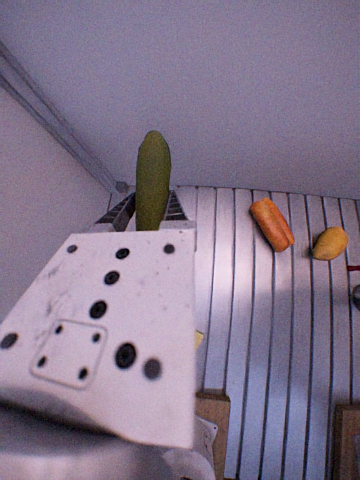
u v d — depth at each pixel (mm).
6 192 169
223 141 246
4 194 167
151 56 137
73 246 77
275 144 235
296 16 98
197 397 295
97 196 368
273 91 158
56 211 251
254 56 129
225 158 287
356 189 309
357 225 337
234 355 318
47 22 110
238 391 302
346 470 232
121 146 276
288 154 251
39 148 203
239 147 254
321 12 93
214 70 146
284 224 310
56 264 71
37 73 151
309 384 293
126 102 190
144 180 117
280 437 273
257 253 355
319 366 292
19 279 194
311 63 125
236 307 338
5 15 103
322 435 263
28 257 206
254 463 268
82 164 295
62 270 67
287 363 302
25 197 194
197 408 290
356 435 242
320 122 183
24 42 122
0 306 170
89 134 247
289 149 239
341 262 327
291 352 309
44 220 229
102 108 199
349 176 274
